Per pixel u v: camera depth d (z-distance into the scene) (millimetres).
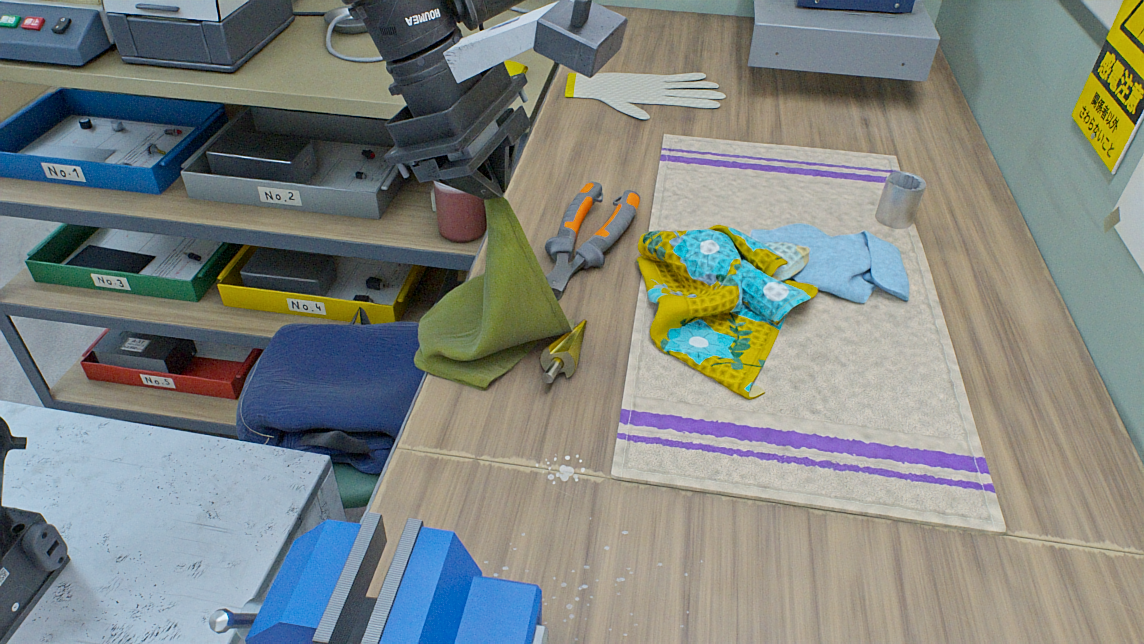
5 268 2195
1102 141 754
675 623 522
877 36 1029
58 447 829
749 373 681
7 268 2195
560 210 894
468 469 614
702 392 677
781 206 903
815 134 1048
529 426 649
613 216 841
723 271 735
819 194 925
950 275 819
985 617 531
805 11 1079
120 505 776
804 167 973
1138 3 721
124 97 1528
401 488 599
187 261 1591
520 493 598
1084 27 824
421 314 1491
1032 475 623
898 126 1071
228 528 760
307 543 433
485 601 430
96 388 1680
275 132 1523
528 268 649
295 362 1054
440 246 1260
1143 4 713
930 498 599
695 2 1377
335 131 1501
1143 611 537
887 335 740
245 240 1296
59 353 1946
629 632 517
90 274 1499
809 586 545
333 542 423
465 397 672
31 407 870
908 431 650
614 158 986
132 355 1652
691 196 915
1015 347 737
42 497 781
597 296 779
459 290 774
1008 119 988
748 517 587
